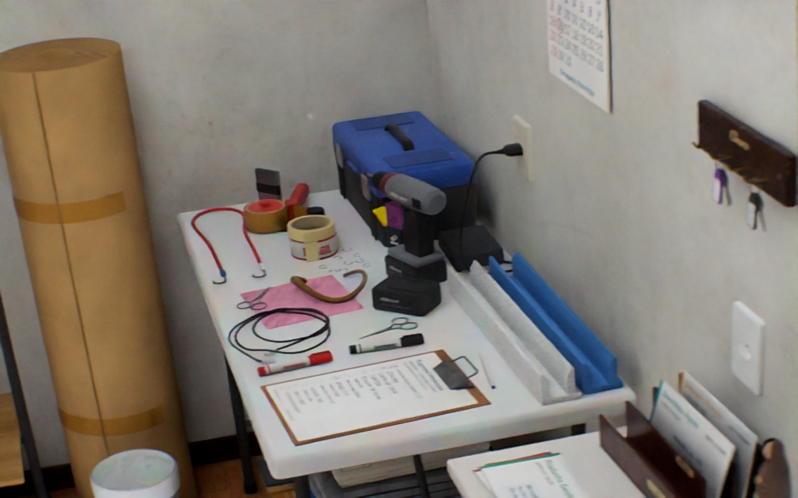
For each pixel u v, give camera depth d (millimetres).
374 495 2889
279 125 3463
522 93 2865
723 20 1958
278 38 3378
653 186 2311
